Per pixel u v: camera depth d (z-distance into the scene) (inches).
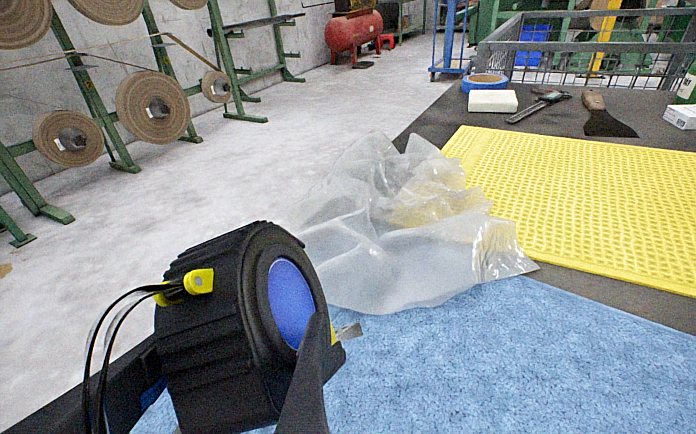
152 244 70.96
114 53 109.72
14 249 72.97
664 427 7.91
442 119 25.58
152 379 3.87
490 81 31.72
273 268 4.68
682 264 12.00
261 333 3.90
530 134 21.94
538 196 16.10
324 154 101.42
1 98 89.59
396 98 141.72
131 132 93.58
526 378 9.06
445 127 24.25
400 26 236.62
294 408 2.82
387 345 10.16
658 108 24.34
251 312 3.86
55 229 78.27
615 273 11.88
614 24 142.48
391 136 109.03
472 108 26.07
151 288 3.17
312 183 87.45
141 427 8.73
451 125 24.48
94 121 84.25
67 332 53.66
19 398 45.21
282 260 5.02
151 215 80.29
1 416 43.39
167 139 101.78
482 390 8.89
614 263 12.27
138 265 65.76
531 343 9.88
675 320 10.35
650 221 14.04
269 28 163.87
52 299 59.86
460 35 261.86
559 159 18.93
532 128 23.01
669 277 11.57
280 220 74.83
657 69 149.45
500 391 8.84
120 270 64.93
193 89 111.63
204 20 133.91
